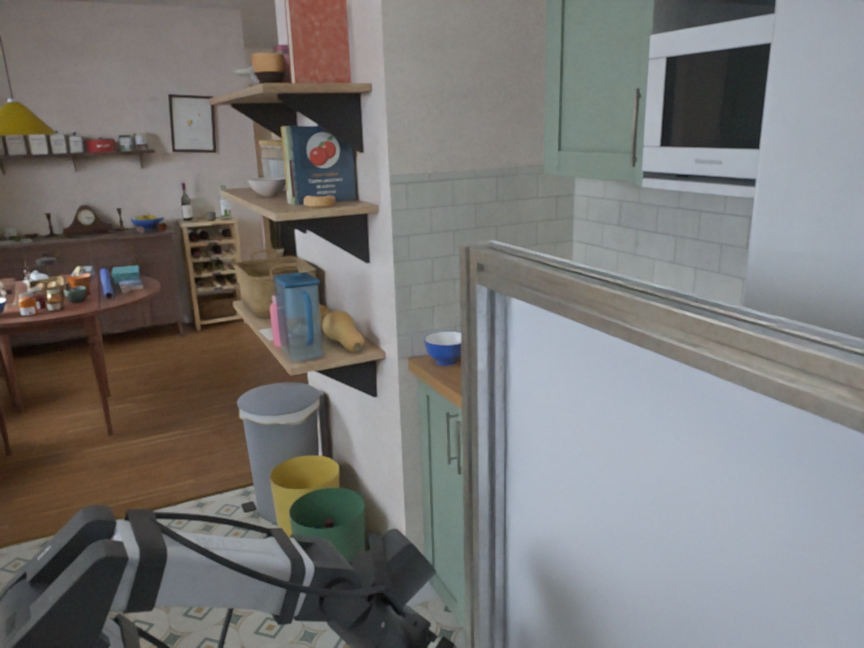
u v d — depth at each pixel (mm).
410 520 2213
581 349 663
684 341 495
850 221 714
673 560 590
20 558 2621
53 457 3431
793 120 755
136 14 5028
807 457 455
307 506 2403
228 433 3641
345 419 2652
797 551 474
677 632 600
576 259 2209
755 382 436
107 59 5018
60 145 4911
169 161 5380
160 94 5232
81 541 565
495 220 2061
